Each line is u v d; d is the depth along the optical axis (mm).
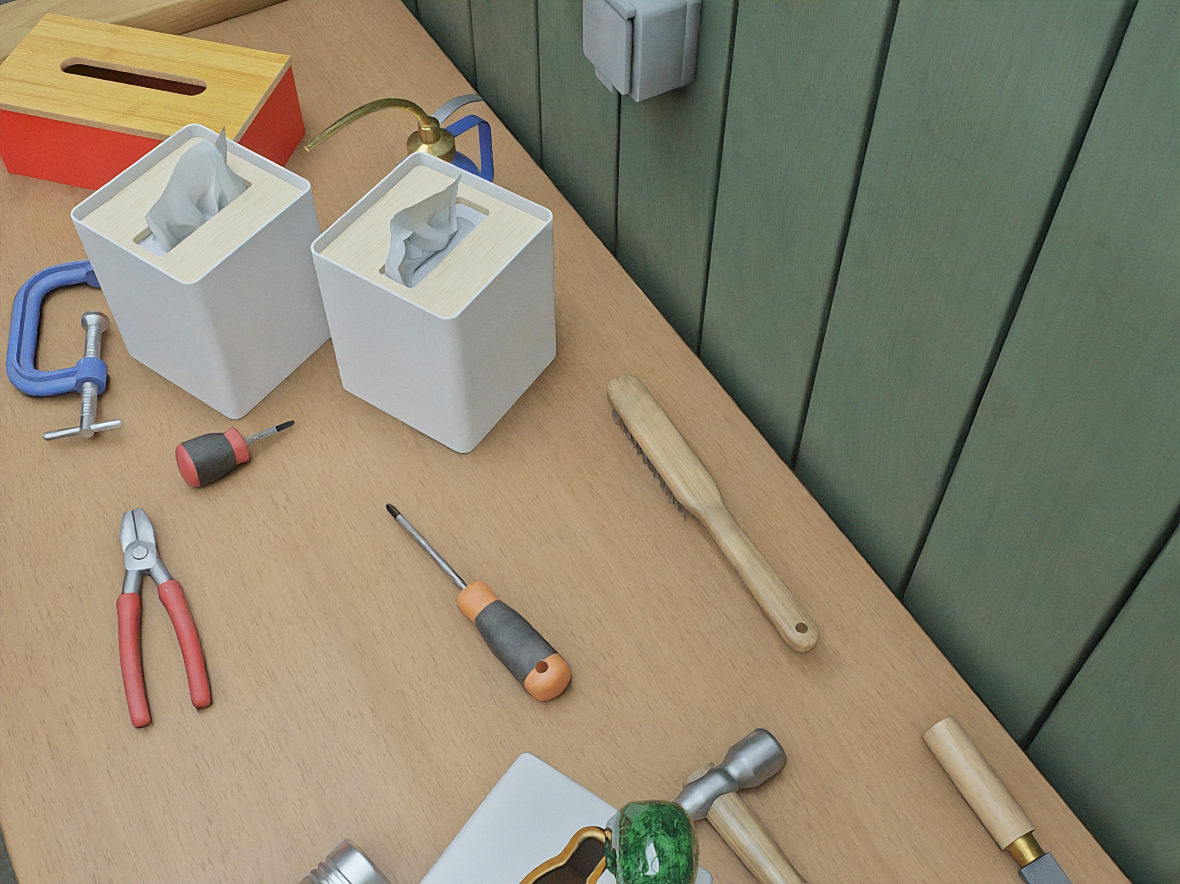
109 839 813
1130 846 806
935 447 820
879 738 857
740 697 874
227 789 833
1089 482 697
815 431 955
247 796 831
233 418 1014
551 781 682
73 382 1014
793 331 922
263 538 950
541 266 953
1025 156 638
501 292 915
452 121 1235
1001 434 751
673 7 839
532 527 956
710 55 866
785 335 935
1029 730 863
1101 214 608
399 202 958
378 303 907
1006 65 623
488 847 661
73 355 1056
